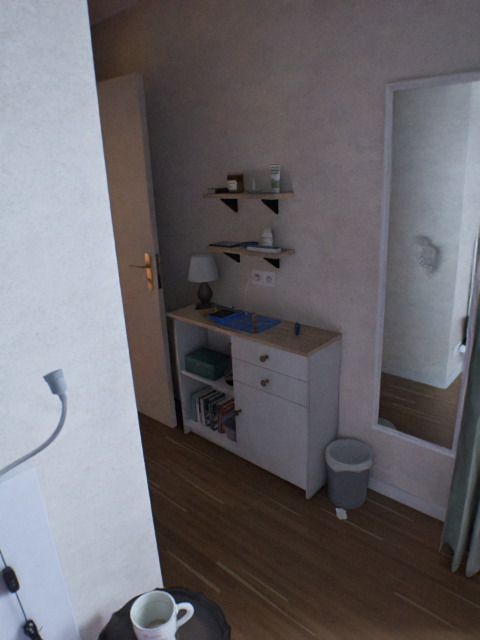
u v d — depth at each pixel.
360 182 1.871
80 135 0.902
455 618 1.559
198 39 2.248
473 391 1.590
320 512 2.116
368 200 1.868
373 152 1.797
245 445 2.398
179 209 2.692
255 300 2.465
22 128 0.817
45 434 0.968
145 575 1.276
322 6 1.768
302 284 2.219
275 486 2.309
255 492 2.273
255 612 1.639
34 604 0.955
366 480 2.100
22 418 0.923
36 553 0.939
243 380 2.270
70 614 1.033
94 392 1.042
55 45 0.829
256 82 2.084
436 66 1.550
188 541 1.984
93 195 0.949
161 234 2.874
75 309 0.968
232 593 1.721
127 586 1.231
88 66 0.885
